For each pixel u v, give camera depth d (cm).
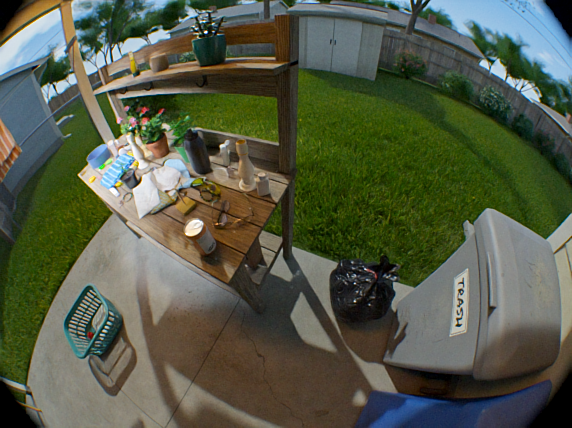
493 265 36.1
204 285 131.4
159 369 88.1
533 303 21.4
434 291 72.7
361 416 66.8
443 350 44.7
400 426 34.7
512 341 18.5
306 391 85.9
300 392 85.6
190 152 69.6
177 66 58.9
